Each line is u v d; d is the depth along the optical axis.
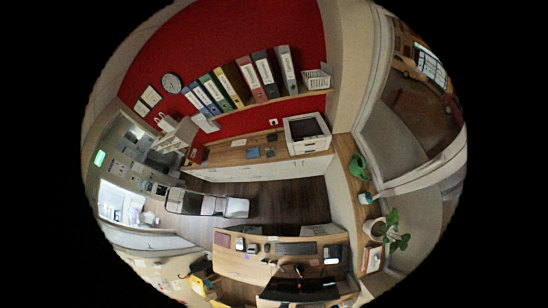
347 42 0.290
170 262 0.579
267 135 1.215
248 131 1.298
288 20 0.324
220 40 0.417
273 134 1.211
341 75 0.478
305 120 0.998
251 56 0.393
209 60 0.535
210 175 1.598
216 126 1.095
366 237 0.427
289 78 0.502
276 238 0.766
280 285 0.364
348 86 0.529
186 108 0.898
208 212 1.786
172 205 2.093
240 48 0.493
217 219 1.664
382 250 0.286
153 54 0.318
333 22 0.238
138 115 0.804
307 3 0.189
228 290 0.697
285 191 1.702
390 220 0.296
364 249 0.374
